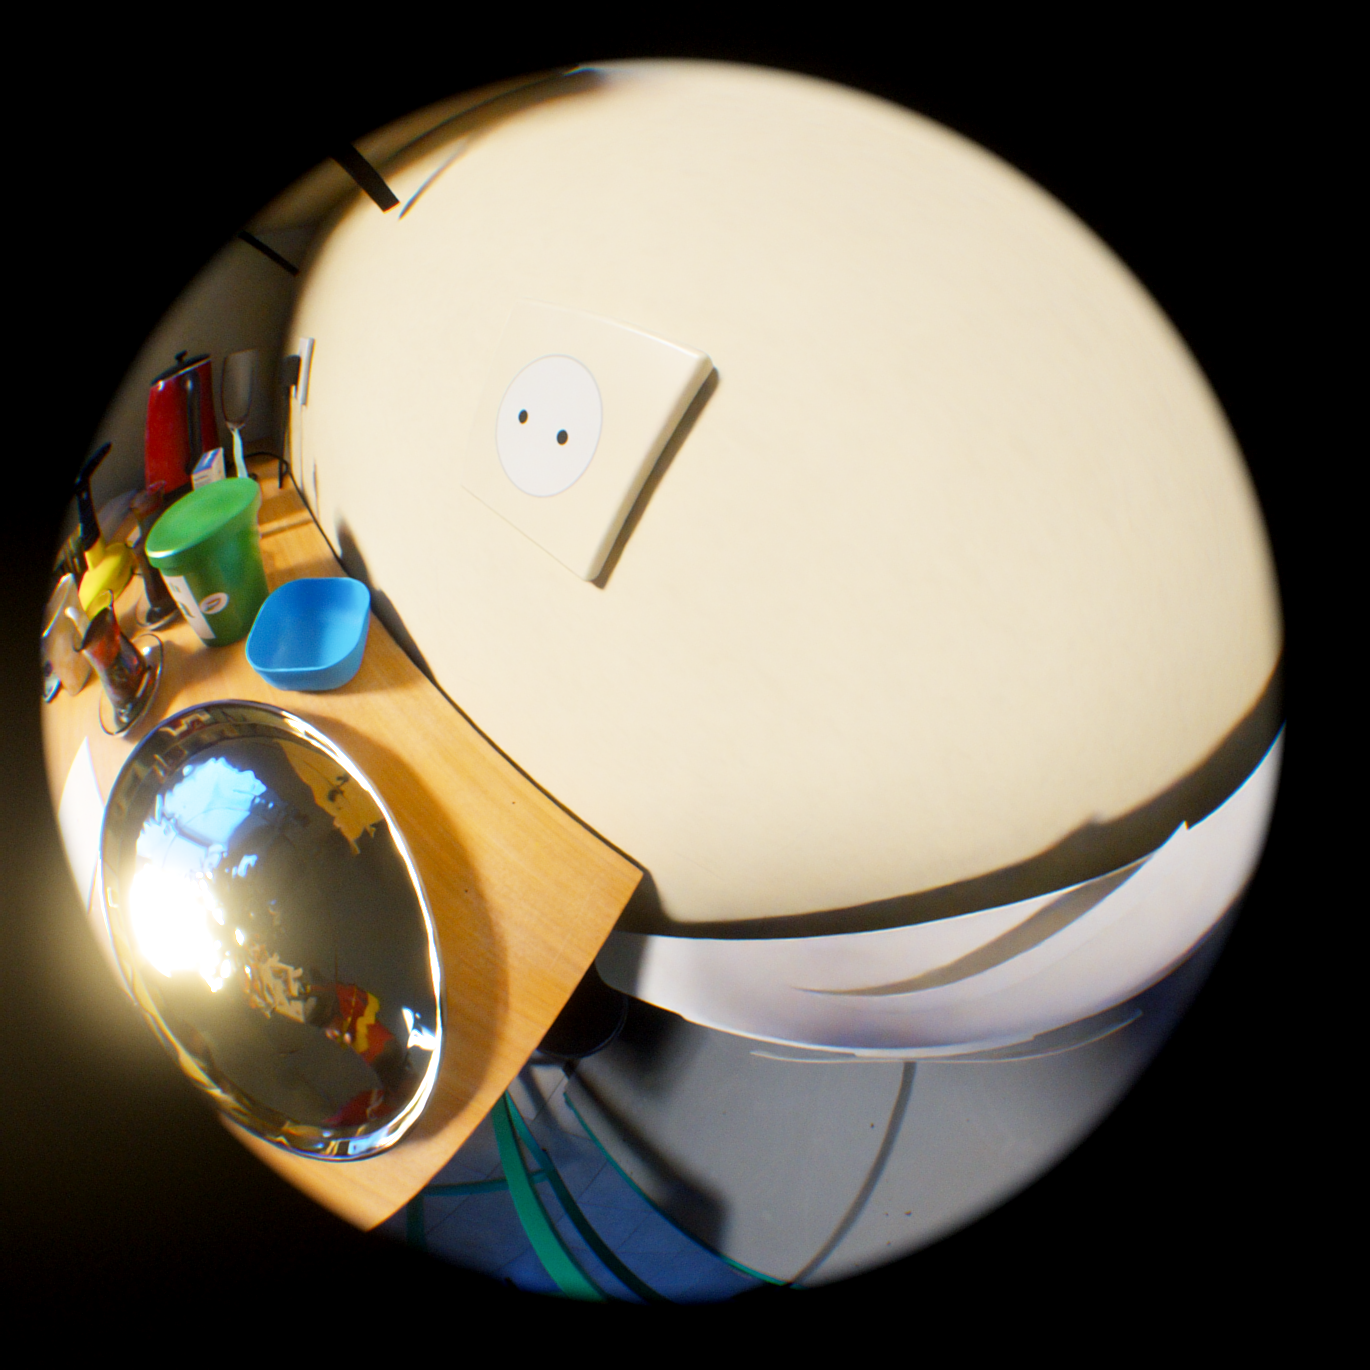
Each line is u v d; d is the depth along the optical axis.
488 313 0.068
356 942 0.100
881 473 0.062
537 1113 0.371
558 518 0.100
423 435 0.113
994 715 0.074
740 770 0.136
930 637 0.076
